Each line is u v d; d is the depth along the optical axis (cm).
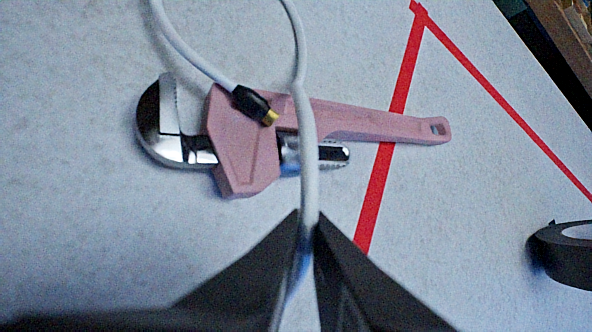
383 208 24.0
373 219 23.2
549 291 37.2
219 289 5.5
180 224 15.7
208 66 15.3
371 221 23.0
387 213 24.2
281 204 19.1
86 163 14.0
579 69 70.0
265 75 20.2
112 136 14.7
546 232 36.9
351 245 8.0
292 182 19.9
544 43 111.9
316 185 9.5
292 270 9.5
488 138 35.7
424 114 29.5
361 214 22.6
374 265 7.1
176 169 16.1
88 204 13.7
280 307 7.3
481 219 31.7
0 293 11.7
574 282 31.3
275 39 21.2
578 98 108.1
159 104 14.2
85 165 13.9
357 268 6.8
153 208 15.1
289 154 16.7
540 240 35.0
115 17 15.8
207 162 15.0
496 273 31.4
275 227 8.6
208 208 16.6
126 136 15.1
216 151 15.0
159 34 16.9
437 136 26.9
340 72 24.2
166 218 15.4
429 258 26.0
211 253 16.3
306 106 10.9
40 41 13.9
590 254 29.7
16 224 12.3
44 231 12.8
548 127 47.1
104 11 15.5
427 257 25.9
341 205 21.8
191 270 15.6
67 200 13.4
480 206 32.0
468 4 39.4
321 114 20.1
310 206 9.4
